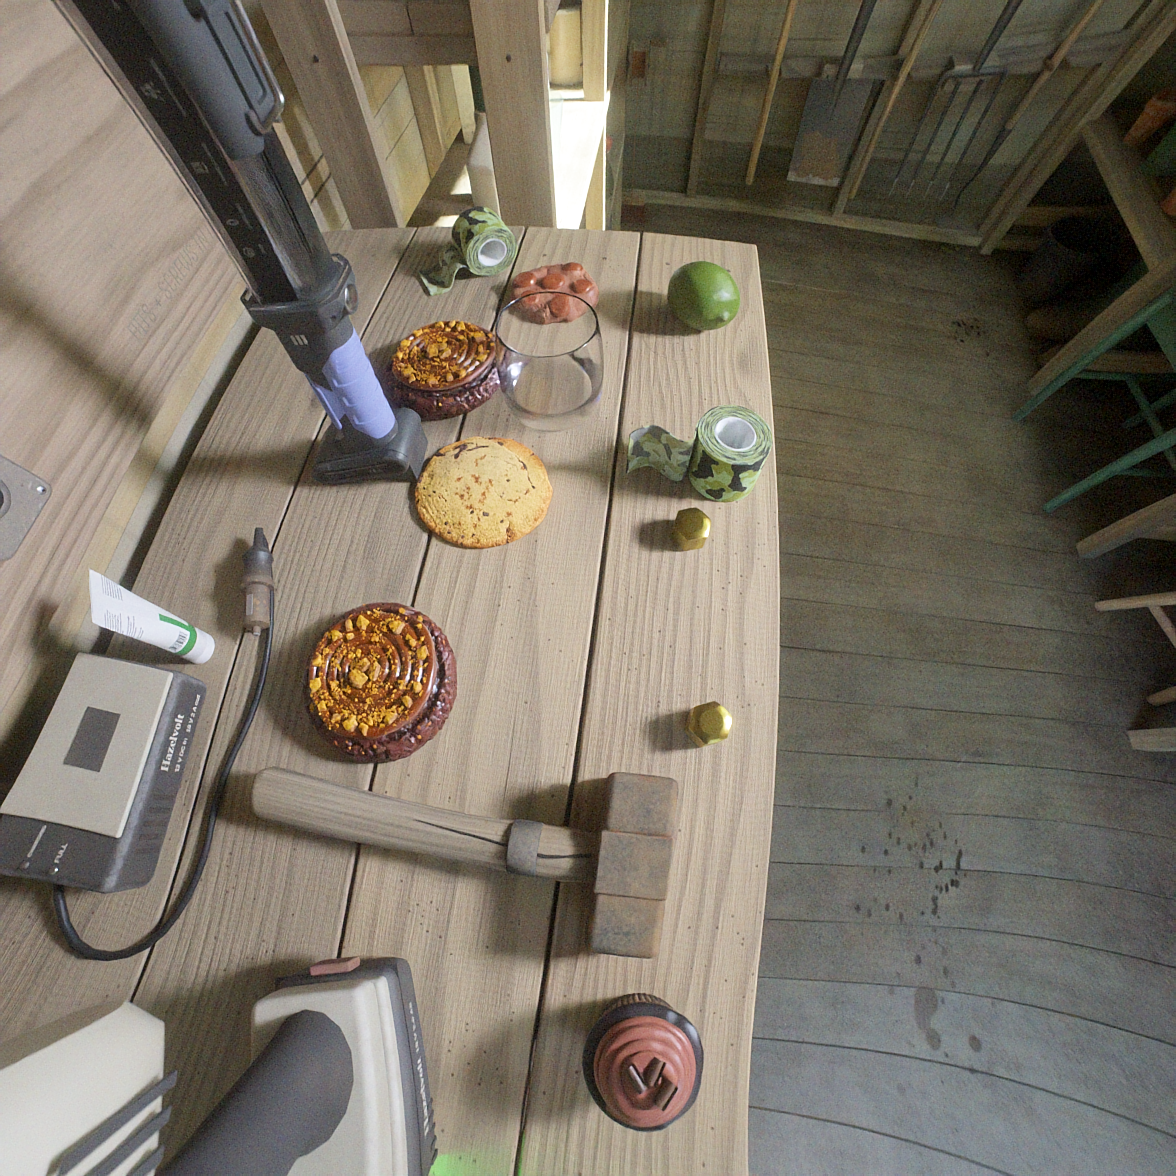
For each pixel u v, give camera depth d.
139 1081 0.124
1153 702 1.143
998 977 0.951
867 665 1.231
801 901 1.037
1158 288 1.212
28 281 0.295
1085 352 1.386
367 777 0.345
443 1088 0.270
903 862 1.051
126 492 0.430
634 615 0.383
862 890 1.036
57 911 0.302
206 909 0.310
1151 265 1.232
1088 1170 0.854
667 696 0.360
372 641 0.353
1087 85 1.454
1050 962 0.958
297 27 0.458
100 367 0.343
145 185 0.355
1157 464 1.429
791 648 1.257
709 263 0.444
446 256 0.519
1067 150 1.540
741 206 1.923
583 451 0.438
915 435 1.490
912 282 1.774
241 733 0.352
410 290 0.529
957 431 1.495
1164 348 1.111
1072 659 1.205
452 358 0.448
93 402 0.342
